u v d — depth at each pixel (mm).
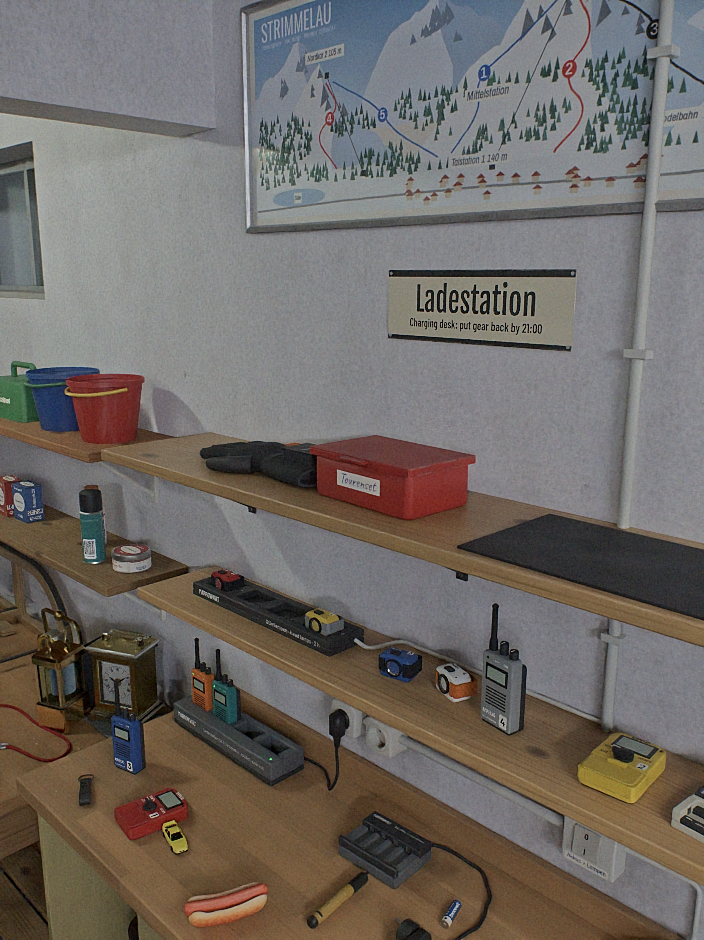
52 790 1562
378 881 1330
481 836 1373
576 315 1119
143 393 1942
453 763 1386
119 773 1615
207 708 1751
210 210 1649
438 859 1380
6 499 2289
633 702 1153
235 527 1765
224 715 1707
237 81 1529
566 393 1149
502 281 1189
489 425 1251
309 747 1672
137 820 1434
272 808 1511
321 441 1526
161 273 1808
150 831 1437
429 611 1402
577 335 1122
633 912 1199
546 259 1137
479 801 1391
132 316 1921
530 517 1149
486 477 1270
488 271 1203
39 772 1618
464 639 1356
